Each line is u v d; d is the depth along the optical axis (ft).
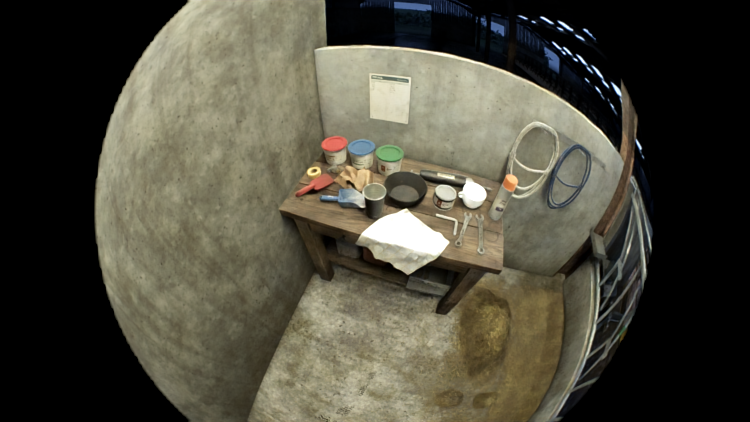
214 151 2.098
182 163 1.655
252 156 2.800
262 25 1.813
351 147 3.975
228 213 2.597
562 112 2.354
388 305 5.276
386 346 4.589
